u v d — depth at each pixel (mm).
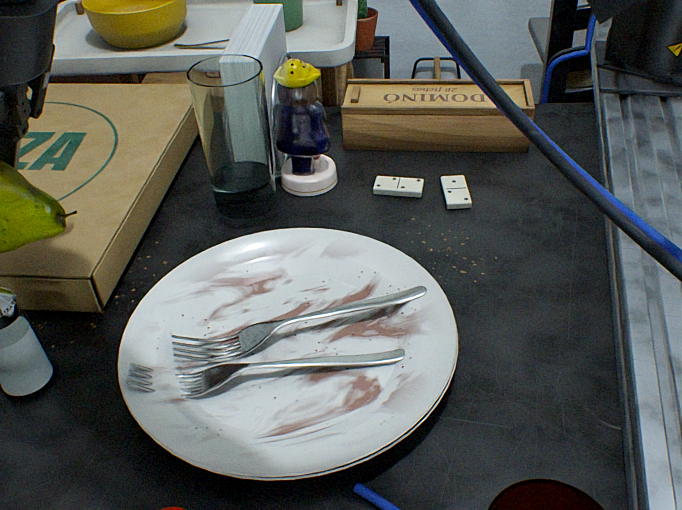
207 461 426
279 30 732
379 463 449
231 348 521
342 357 500
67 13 981
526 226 633
